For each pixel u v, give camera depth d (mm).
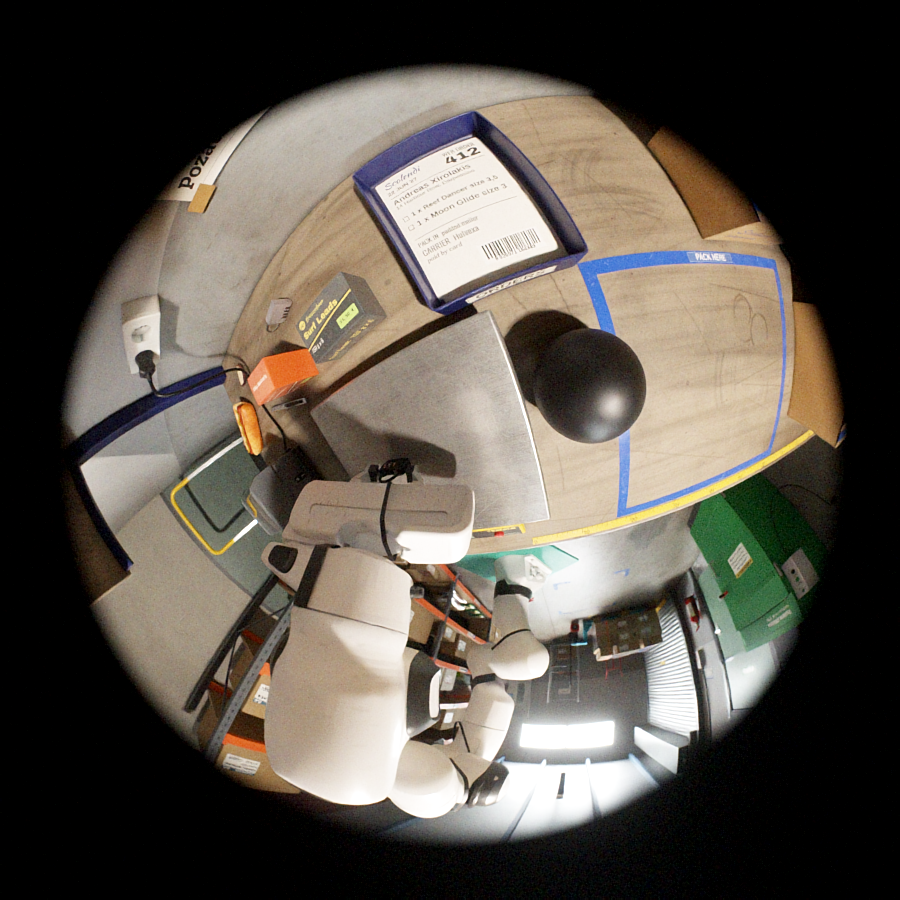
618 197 72
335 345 211
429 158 86
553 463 278
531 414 250
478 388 207
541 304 180
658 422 202
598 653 2050
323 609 86
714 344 117
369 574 114
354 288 174
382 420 255
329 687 51
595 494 286
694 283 92
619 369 116
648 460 232
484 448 242
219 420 590
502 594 531
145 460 232
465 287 184
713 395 148
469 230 145
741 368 105
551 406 164
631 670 2094
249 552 916
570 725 1664
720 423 159
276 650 99
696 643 829
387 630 94
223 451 686
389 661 84
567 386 141
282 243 165
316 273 198
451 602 1939
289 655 61
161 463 343
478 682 320
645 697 1314
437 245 161
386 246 171
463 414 226
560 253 139
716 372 132
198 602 460
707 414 165
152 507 382
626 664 2297
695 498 230
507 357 185
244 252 127
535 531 356
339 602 92
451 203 127
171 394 136
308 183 84
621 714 1298
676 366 158
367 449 287
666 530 1271
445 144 70
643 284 127
